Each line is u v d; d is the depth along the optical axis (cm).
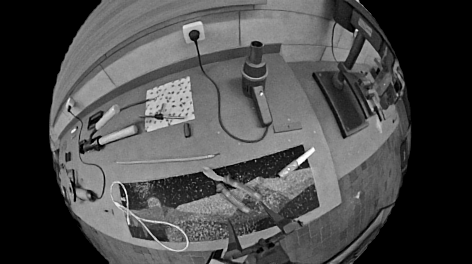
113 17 23.4
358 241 66.4
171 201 42.7
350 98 59.6
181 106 55.7
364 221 88.9
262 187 43.6
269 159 46.8
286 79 58.6
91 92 50.0
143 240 35.9
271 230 37.9
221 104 55.1
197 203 42.5
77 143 52.6
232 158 47.6
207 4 35.3
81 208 35.8
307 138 48.7
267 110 47.7
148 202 42.3
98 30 23.2
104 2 11.5
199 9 36.4
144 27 35.1
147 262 88.9
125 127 54.0
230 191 43.6
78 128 56.8
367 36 24.0
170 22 40.6
